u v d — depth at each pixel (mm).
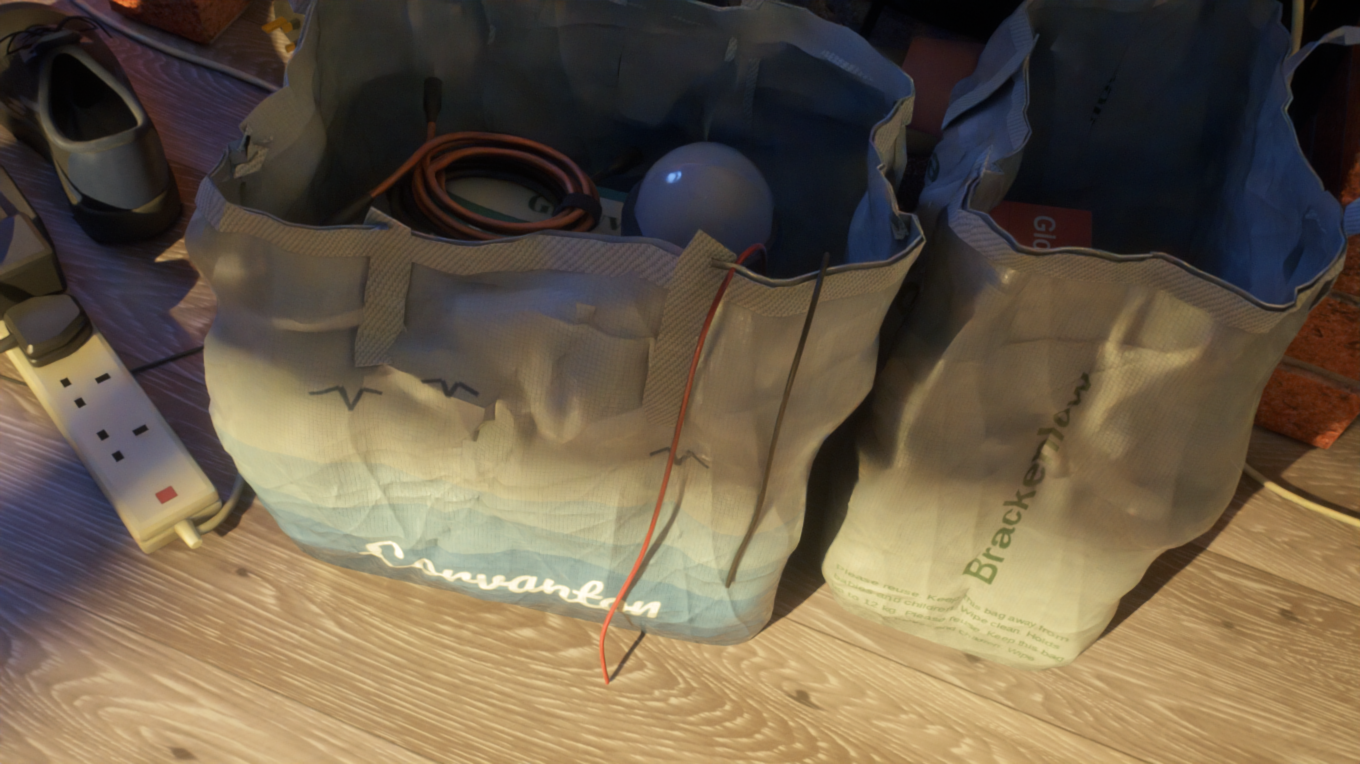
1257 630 977
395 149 945
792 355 662
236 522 935
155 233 1073
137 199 1043
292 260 693
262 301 704
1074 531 798
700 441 713
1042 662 911
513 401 707
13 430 960
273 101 726
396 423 724
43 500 928
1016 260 663
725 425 683
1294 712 940
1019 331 714
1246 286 849
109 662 863
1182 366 679
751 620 880
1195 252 980
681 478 747
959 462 777
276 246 691
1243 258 854
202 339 1027
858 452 807
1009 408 753
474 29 860
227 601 898
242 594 903
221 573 910
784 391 653
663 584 839
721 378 659
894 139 729
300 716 856
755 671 912
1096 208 1030
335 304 701
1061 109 977
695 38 817
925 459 773
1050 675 935
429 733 859
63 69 1140
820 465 1022
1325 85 1133
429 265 694
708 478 737
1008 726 908
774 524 766
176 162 1136
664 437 718
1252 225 806
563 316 672
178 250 1078
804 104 838
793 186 906
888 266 646
